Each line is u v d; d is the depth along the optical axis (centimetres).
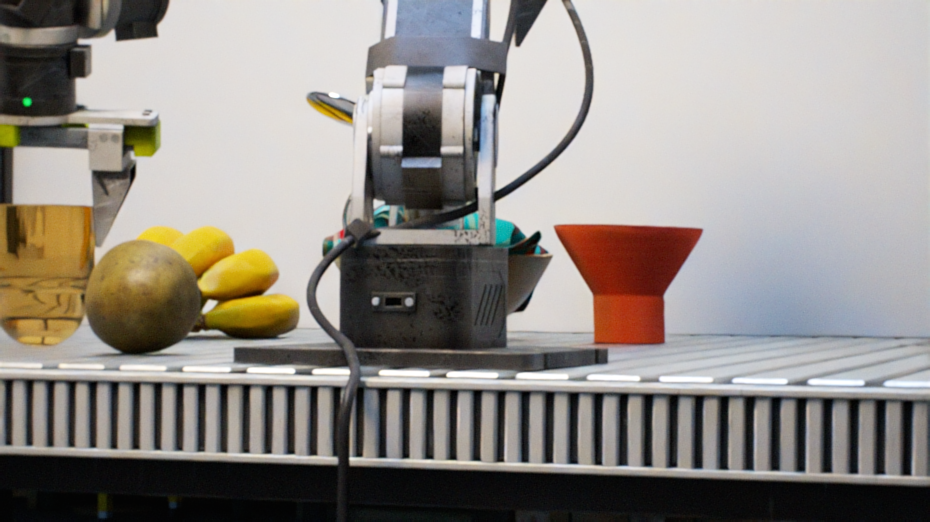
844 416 109.1
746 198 210.1
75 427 121.8
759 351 164.6
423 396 115.7
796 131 208.7
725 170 210.7
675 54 212.3
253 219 225.2
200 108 227.1
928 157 205.0
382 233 128.0
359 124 129.9
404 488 120.2
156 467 124.6
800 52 208.7
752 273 209.8
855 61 207.1
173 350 151.9
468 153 128.3
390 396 116.2
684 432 111.5
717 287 210.8
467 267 126.7
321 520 491.7
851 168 207.2
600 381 116.0
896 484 108.3
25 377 122.5
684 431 111.5
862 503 112.8
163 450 120.1
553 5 216.0
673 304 212.1
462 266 126.5
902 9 205.9
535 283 185.4
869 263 206.6
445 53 133.4
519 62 216.9
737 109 210.4
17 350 149.2
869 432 108.8
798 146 208.7
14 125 154.2
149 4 158.2
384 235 128.0
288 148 224.1
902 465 108.4
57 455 121.9
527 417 114.3
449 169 128.7
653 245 175.5
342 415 112.8
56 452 121.9
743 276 210.1
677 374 118.7
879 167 206.4
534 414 113.9
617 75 214.0
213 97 226.7
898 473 108.3
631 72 213.6
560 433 113.5
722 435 111.3
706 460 111.2
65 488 126.3
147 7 158.3
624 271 176.5
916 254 205.3
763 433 110.3
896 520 112.3
